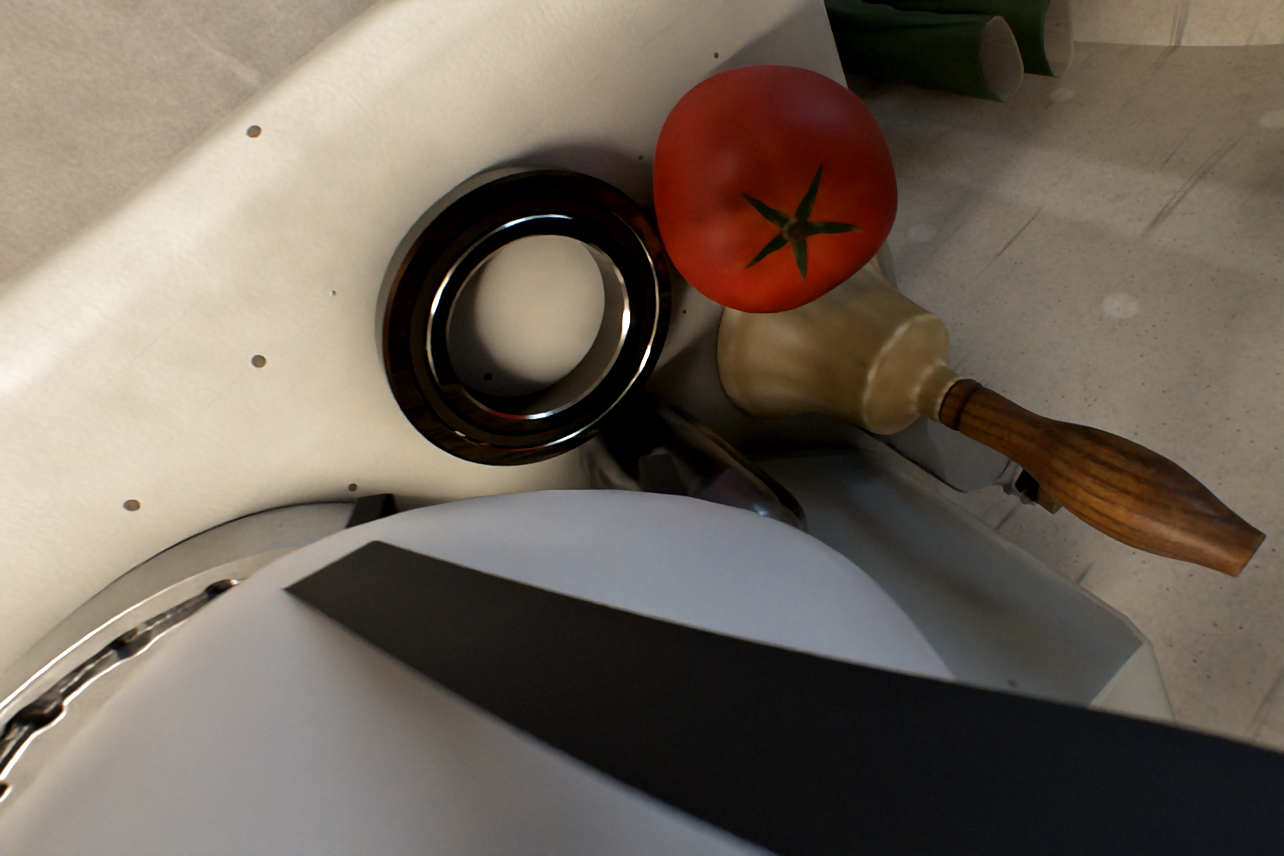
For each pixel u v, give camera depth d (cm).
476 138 14.3
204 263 12.1
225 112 63.7
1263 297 62.8
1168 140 81.4
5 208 57.5
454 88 13.4
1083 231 78.4
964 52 81.2
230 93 63.2
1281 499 51.5
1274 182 70.5
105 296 11.4
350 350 14.9
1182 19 89.3
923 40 85.4
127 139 60.0
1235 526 13.3
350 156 12.8
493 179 13.8
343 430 15.7
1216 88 83.4
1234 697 45.2
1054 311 73.3
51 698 13.1
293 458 15.2
